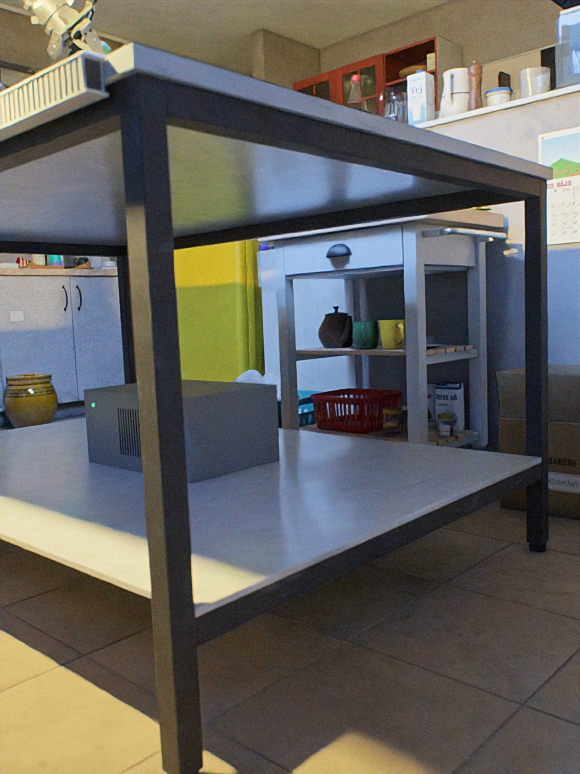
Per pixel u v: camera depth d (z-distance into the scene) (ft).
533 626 4.261
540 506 5.452
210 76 2.793
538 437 5.405
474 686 3.624
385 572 5.228
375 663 3.899
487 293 7.854
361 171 4.636
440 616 4.451
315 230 6.819
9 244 7.723
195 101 2.784
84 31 4.191
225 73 2.851
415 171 4.035
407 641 4.138
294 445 6.296
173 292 2.741
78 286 14.093
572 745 3.110
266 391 5.561
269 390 5.585
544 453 5.440
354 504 4.322
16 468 5.807
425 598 4.733
